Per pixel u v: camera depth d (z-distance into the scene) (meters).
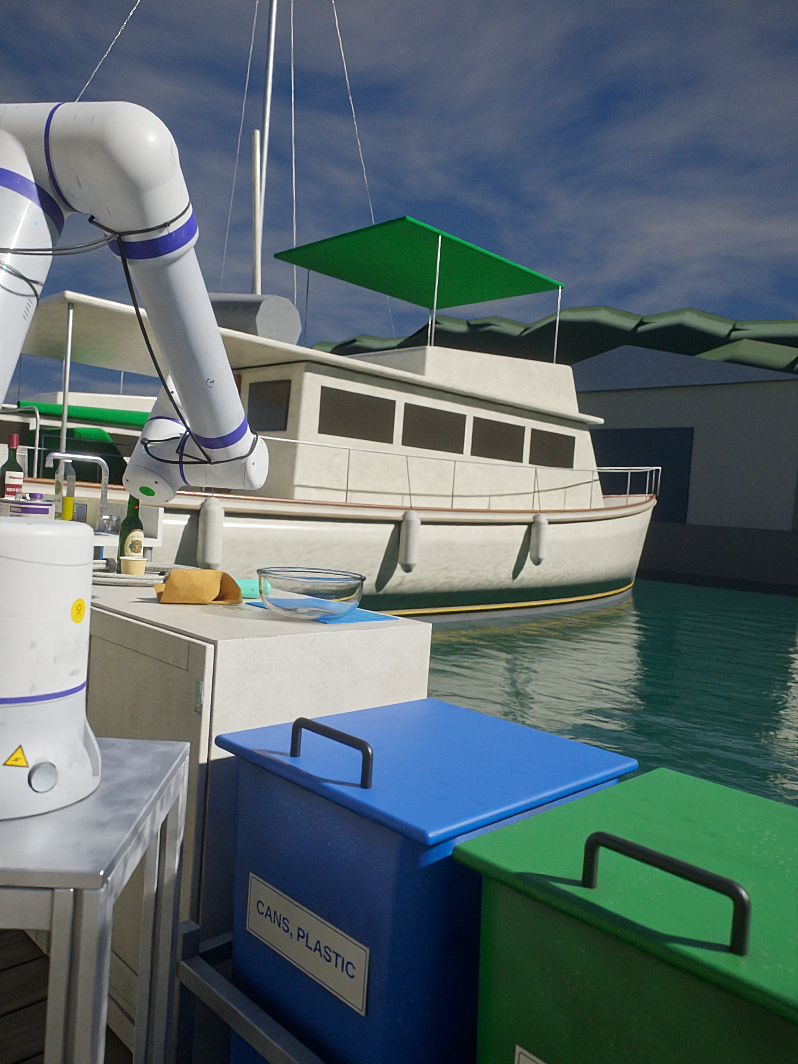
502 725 1.301
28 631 0.787
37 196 1.022
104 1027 0.720
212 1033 1.268
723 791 1.051
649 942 0.669
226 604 1.613
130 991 1.350
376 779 1.003
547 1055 0.754
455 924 0.913
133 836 0.779
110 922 0.716
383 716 1.304
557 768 1.098
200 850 1.232
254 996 1.093
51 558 0.798
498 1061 0.795
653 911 0.712
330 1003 0.979
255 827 1.090
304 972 1.015
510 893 0.784
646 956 0.682
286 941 1.036
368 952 0.928
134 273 1.156
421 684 1.552
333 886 0.974
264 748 1.095
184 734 1.250
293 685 1.331
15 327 0.989
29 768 0.785
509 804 0.953
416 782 1.003
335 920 0.971
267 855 1.070
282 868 1.047
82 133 1.003
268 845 1.069
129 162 1.009
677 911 0.716
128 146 1.003
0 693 0.779
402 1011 0.901
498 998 0.795
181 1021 1.144
